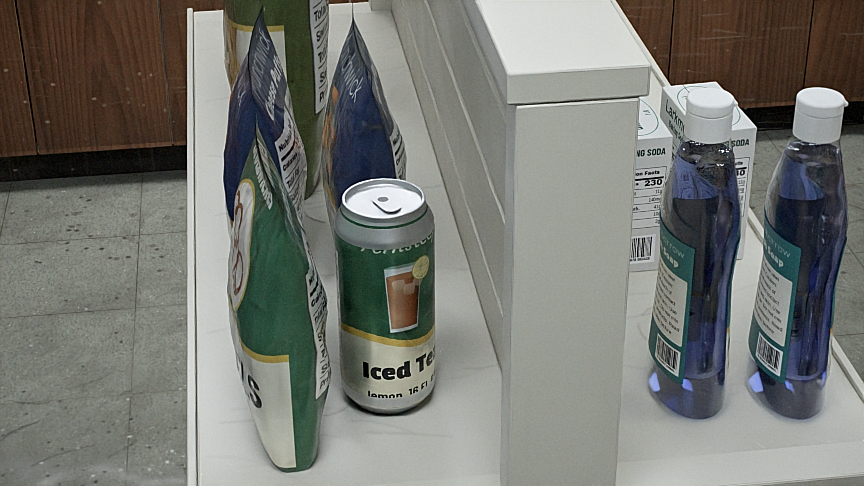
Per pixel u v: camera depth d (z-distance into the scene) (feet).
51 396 9.677
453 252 4.193
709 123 3.248
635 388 3.644
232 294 3.383
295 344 3.229
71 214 11.692
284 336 3.213
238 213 3.307
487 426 3.522
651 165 3.947
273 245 3.107
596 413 3.184
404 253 3.335
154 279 10.873
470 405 3.591
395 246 3.320
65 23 11.317
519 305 3.030
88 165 12.178
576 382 3.139
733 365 3.722
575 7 3.053
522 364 3.100
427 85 4.796
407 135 4.810
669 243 3.392
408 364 3.478
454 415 3.559
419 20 4.870
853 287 10.706
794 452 3.431
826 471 3.372
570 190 2.919
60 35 11.357
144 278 10.885
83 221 11.597
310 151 4.384
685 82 12.214
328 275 4.095
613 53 2.856
